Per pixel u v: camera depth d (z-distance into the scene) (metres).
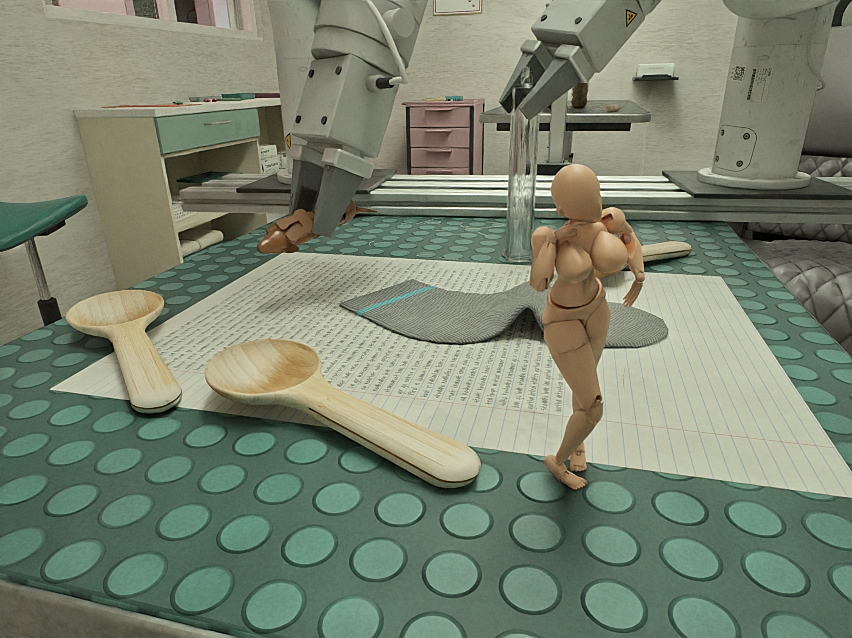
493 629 0.186
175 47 2.798
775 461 0.262
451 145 3.508
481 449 0.276
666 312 0.429
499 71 3.679
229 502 0.244
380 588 0.202
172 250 2.409
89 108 2.328
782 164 0.677
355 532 0.227
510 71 3.663
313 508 0.240
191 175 2.974
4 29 1.977
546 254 0.197
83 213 2.357
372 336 0.399
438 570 0.208
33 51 2.087
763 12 0.513
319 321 0.426
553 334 0.217
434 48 3.726
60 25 2.184
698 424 0.291
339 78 0.408
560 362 0.219
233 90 3.285
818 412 0.300
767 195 0.652
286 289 0.493
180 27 2.871
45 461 0.274
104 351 0.386
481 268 0.536
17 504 0.246
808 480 0.250
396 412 0.307
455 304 0.442
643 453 0.270
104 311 0.420
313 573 0.208
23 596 0.206
